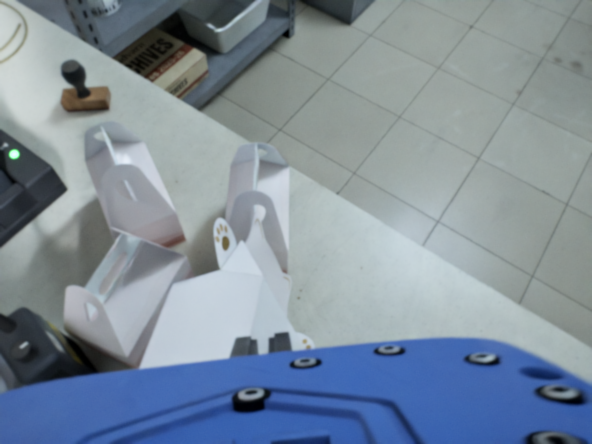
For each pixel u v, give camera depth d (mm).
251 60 1837
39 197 516
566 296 1440
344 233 533
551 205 1609
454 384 62
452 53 1985
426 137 1745
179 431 56
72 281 493
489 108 1830
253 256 398
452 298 497
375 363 73
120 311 398
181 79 1606
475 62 1961
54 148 581
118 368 450
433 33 2047
